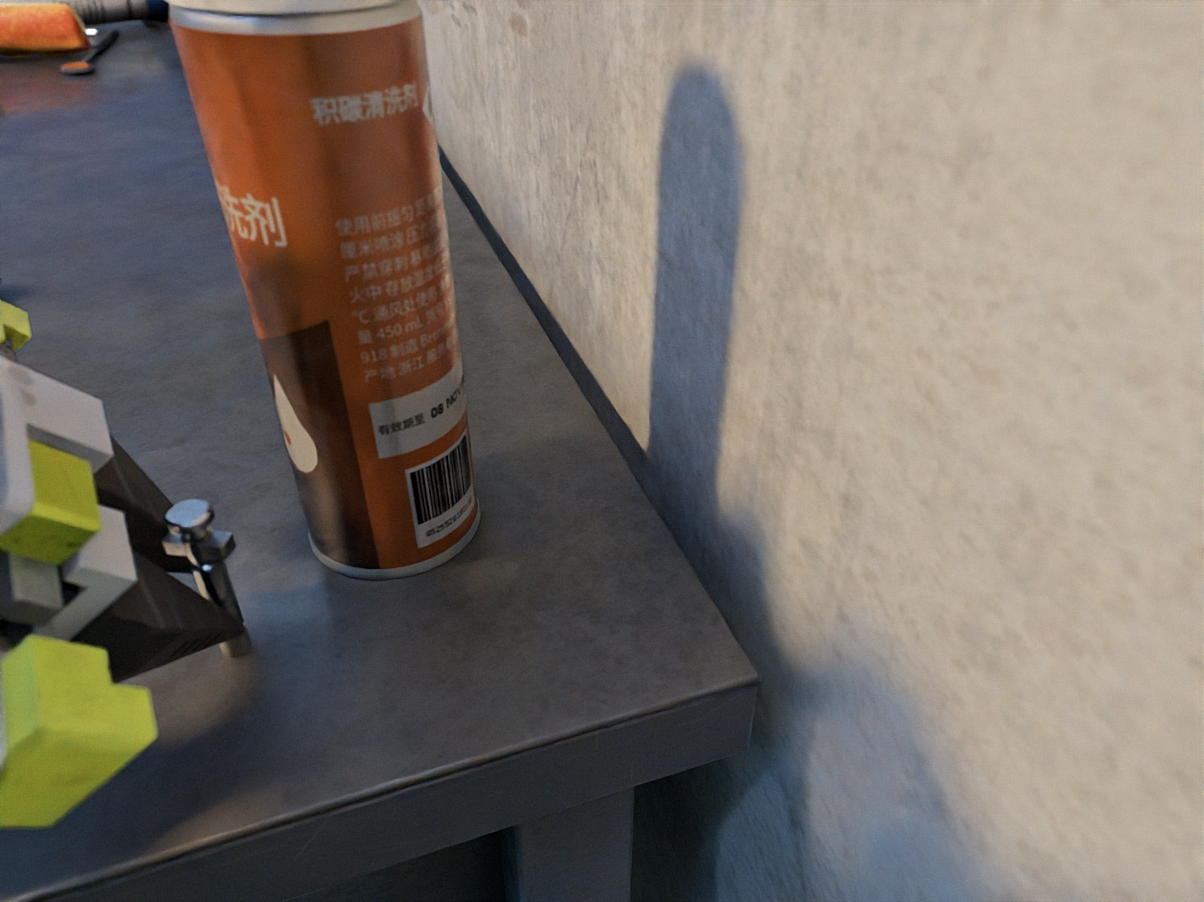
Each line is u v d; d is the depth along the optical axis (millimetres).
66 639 209
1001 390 179
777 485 284
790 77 231
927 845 241
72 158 703
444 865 417
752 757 353
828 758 288
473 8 570
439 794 253
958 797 222
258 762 249
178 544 254
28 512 181
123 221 593
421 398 276
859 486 237
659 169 327
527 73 476
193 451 374
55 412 224
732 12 254
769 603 308
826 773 291
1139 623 159
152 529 255
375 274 246
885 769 254
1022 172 164
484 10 542
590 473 362
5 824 166
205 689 270
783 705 314
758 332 276
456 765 248
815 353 245
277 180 226
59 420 223
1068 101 152
